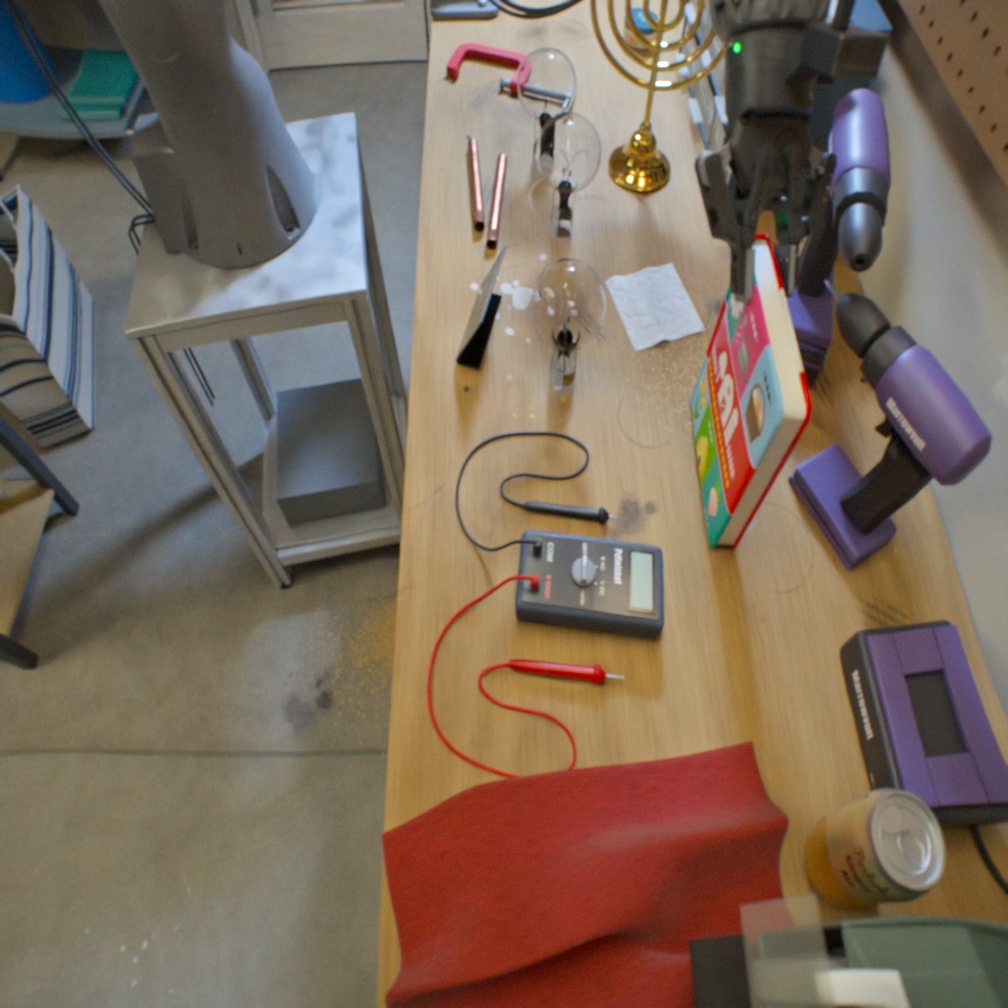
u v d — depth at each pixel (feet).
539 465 2.336
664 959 1.568
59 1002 4.060
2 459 5.858
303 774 4.686
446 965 1.560
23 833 4.464
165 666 5.020
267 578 5.358
